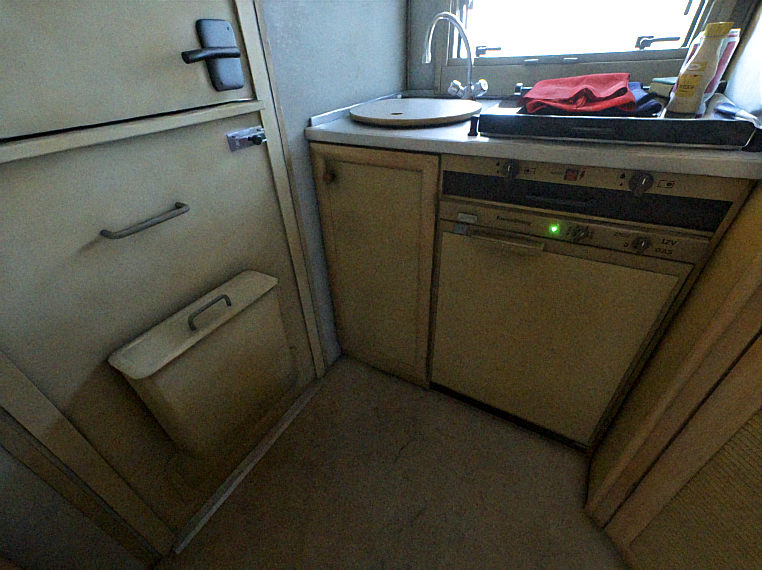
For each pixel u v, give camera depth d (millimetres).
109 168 590
